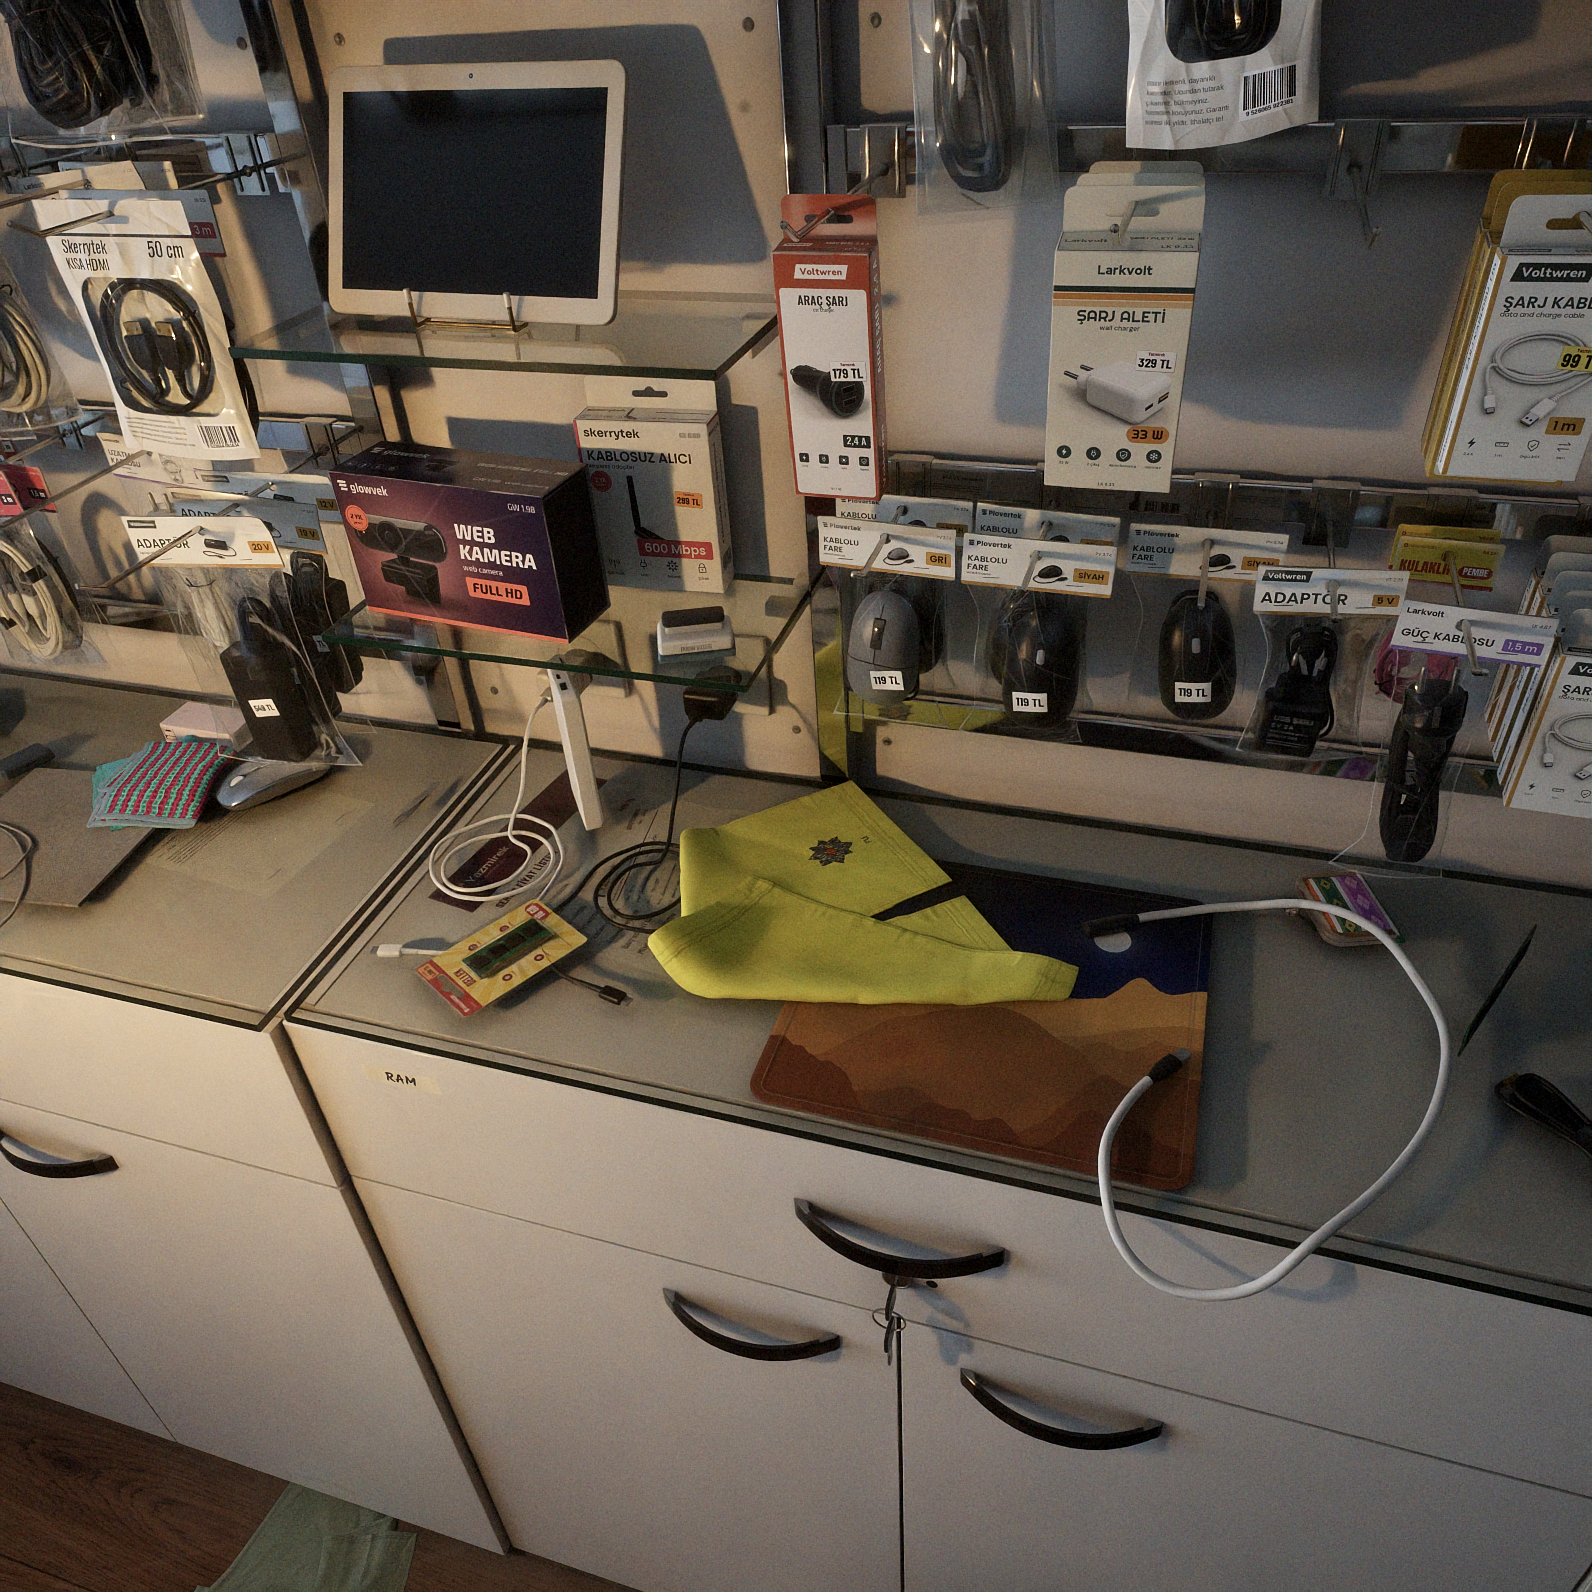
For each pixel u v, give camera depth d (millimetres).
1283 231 822
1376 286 824
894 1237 890
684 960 950
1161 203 718
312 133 965
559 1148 957
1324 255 823
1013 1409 978
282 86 941
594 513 1012
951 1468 1067
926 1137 834
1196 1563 1033
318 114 969
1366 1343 798
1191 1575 1048
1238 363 878
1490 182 772
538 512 945
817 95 832
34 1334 1574
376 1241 1151
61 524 1332
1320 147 770
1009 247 879
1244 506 914
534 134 860
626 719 1250
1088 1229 817
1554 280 653
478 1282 1134
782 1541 1268
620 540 1063
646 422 992
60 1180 1260
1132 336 745
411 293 915
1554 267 649
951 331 926
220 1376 1455
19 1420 1736
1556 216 646
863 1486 1138
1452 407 719
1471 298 704
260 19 917
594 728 1270
